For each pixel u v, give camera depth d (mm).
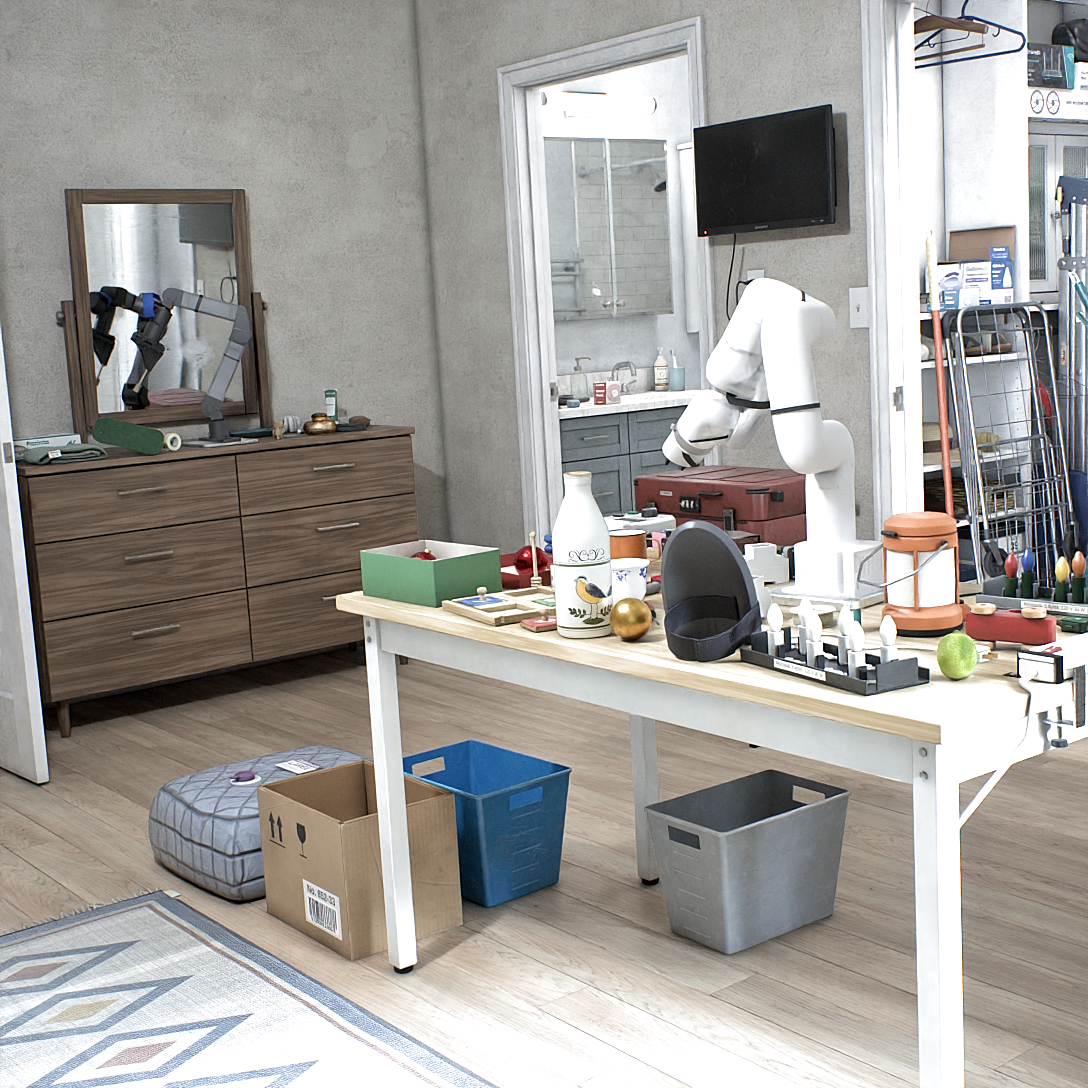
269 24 5647
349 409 5983
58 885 3624
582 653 2379
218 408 5212
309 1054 2710
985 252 4910
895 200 4381
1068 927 3076
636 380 6833
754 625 2278
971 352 4736
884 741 1990
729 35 4756
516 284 5728
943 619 2314
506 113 5638
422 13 5975
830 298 4586
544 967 3024
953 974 1969
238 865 3412
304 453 5320
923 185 4956
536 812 3374
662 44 4976
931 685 2037
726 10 4752
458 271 6019
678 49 4970
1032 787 3936
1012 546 4679
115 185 5345
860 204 4452
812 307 2533
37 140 5170
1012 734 2021
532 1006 2858
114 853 3823
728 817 3261
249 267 5678
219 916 3377
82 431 5261
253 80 5627
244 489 5192
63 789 4384
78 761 4663
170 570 5054
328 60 5806
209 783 3639
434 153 6037
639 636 2397
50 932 3329
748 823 3295
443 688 5318
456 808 3331
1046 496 4828
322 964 3096
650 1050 2665
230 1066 2683
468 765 3686
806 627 2116
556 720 4825
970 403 4523
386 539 5550
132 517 4959
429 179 6087
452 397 6165
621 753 4433
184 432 5575
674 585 2309
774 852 3049
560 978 2970
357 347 5982
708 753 4387
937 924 1949
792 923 3125
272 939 3235
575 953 3081
